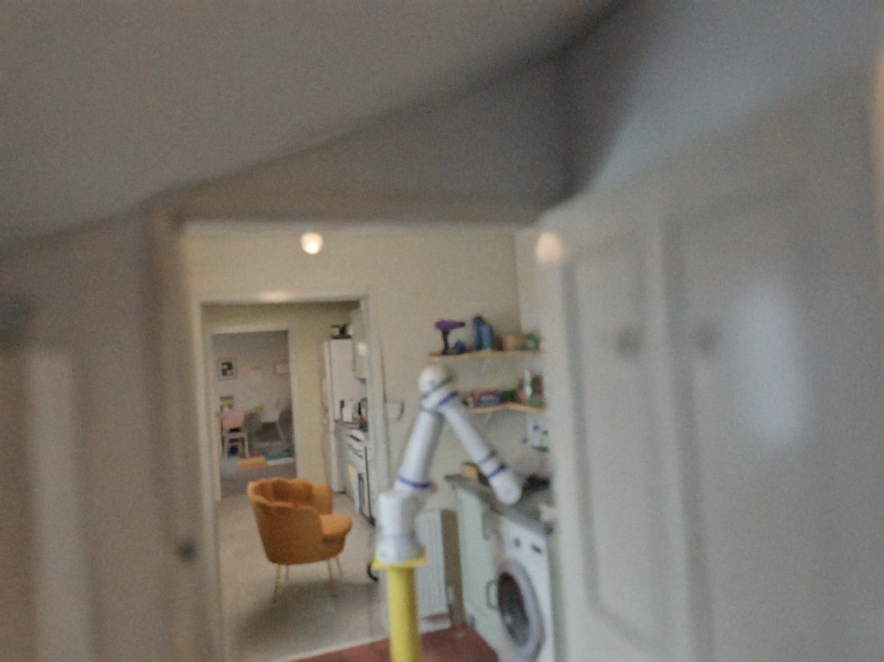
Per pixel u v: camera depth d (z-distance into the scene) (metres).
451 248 3.911
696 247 1.075
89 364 1.266
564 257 1.516
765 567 0.969
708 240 1.046
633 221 1.237
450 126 1.557
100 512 1.261
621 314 1.305
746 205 0.970
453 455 3.855
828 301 0.830
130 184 1.138
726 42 1.146
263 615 4.140
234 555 5.444
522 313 4.026
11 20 0.565
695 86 1.224
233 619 4.110
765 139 0.913
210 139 1.097
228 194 1.356
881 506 0.776
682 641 1.170
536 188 1.632
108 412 1.274
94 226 1.280
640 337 1.253
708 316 1.057
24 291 1.233
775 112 0.894
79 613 1.134
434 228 3.686
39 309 1.241
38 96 0.709
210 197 1.344
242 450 10.649
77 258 1.267
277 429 11.854
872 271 0.769
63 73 0.687
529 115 1.634
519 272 4.032
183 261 1.373
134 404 1.290
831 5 0.952
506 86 1.615
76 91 0.736
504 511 3.015
